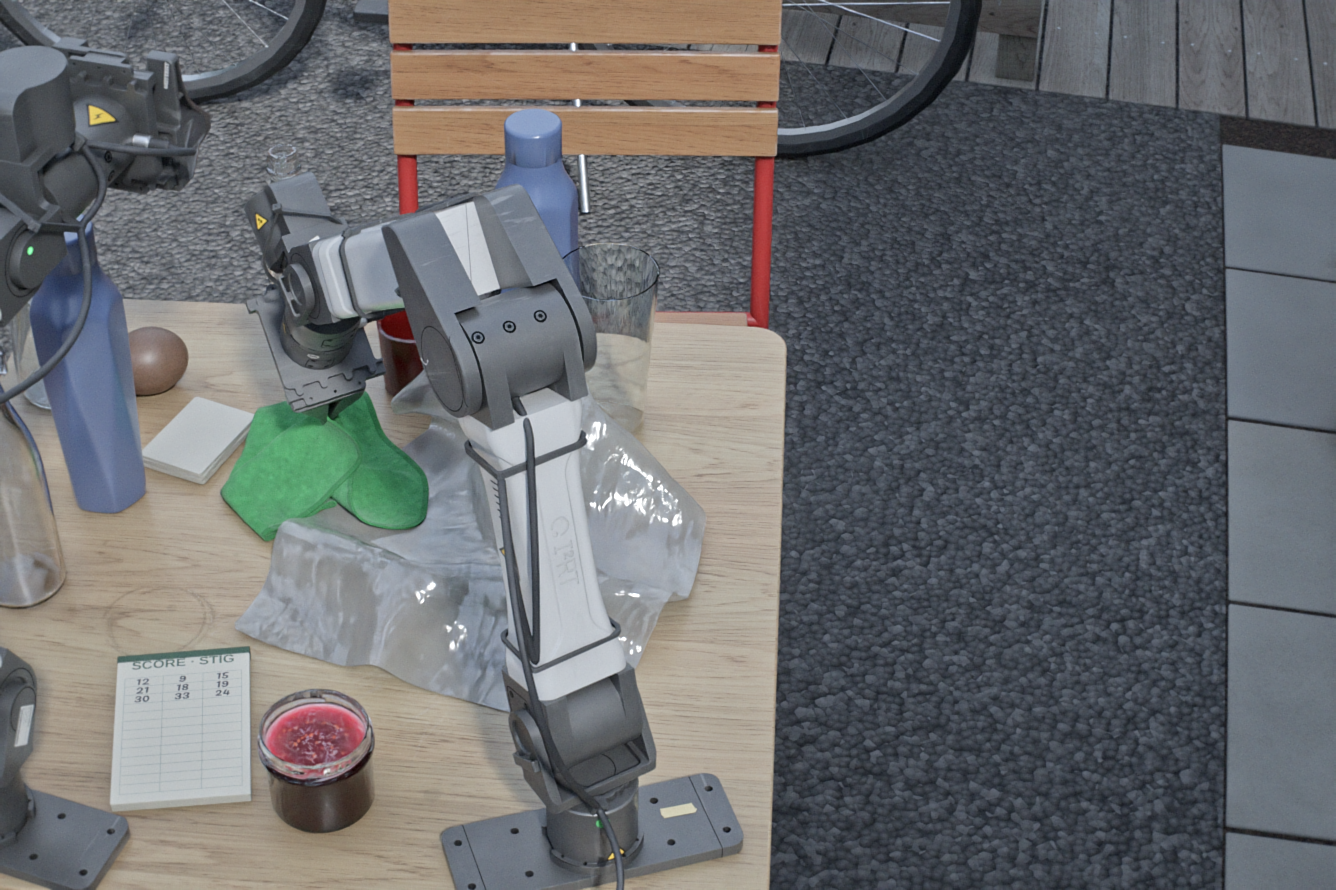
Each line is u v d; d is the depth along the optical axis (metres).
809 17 4.015
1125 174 3.591
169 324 1.947
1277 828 2.442
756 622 1.646
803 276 3.333
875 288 3.309
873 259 3.373
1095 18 4.039
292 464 1.753
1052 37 3.972
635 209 3.479
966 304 3.279
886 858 2.411
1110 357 3.176
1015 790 2.493
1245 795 2.484
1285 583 2.782
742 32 2.309
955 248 3.401
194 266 3.339
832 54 3.902
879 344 3.194
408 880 1.440
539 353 1.280
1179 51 3.945
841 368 3.145
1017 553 2.826
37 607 1.646
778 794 2.488
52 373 1.651
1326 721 2.580
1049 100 3.786
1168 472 2.963
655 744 1.544
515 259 1.300
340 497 1.729
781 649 2.680
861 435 3.021
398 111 2.348
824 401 3.082
